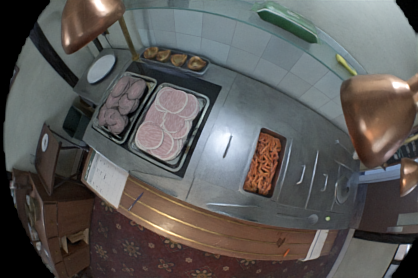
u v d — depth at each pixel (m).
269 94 0.698
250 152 0.598
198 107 0.575
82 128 0.853
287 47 0.459
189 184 0.527
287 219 0.537
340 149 0.694
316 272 1.135
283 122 0.665
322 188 0.595
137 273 0.890
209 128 0.600
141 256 1.005
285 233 0.584
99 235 0.945
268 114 0.663
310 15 0.284
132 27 0.540
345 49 0.317
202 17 0.445
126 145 0.518
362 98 0.119
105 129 0.511
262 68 0.631
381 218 0.767
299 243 0.570
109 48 0.710
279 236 0.576
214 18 0.440
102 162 0.538
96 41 0.641
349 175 0.658
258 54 0.559
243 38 0.503
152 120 0.532
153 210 0.535
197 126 0.570
